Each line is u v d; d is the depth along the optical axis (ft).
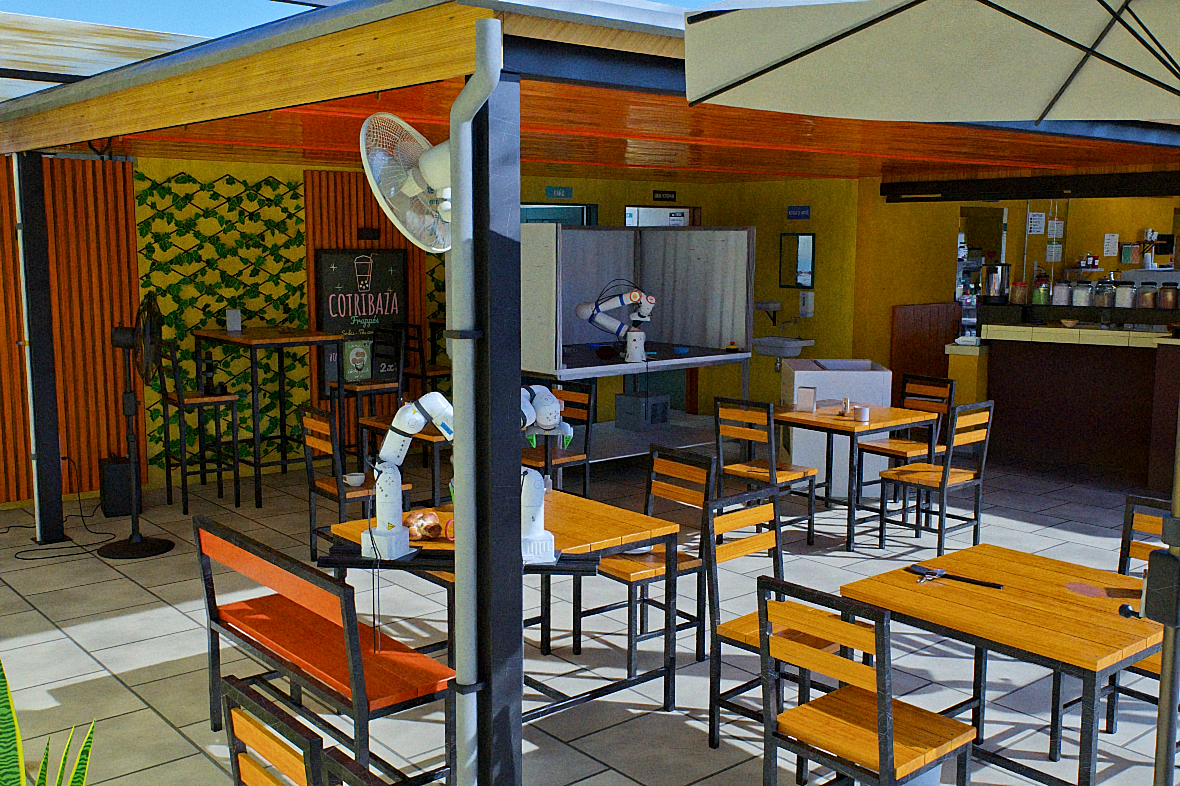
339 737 12.385
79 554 21.247
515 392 10.586
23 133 20.235
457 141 10.084
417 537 13.228
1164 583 7.932
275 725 7.252
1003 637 10.292
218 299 26.957
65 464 25.214
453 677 11.538
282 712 7.317
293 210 28.066
